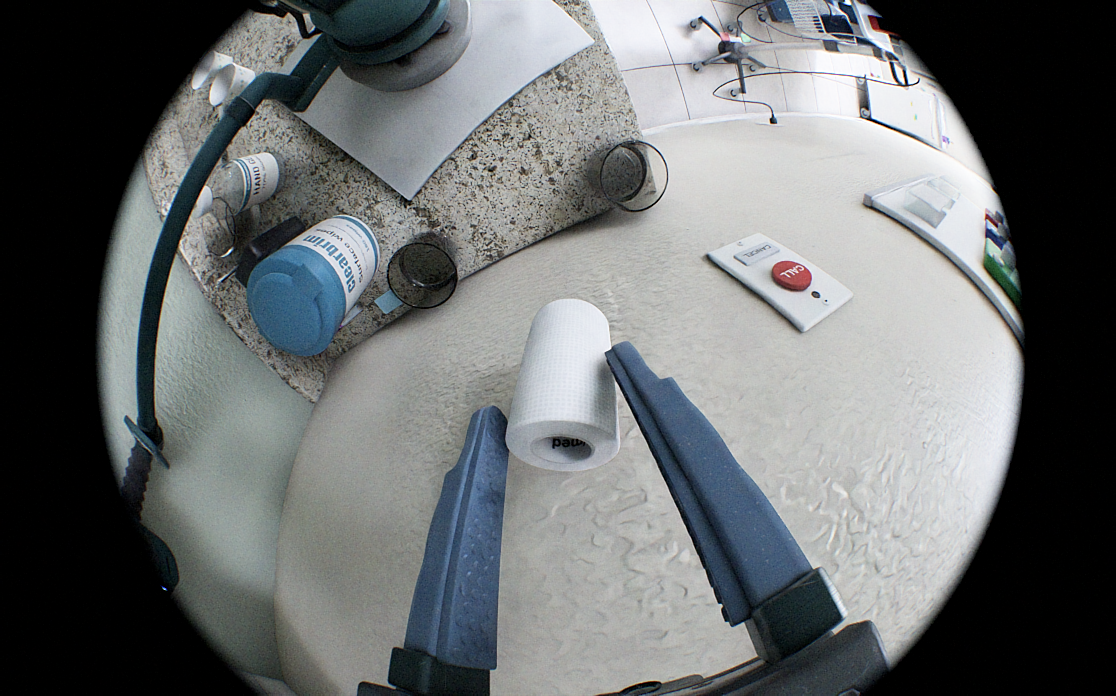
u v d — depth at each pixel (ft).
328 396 1.094
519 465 0.508
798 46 0.945
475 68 0.620
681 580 0.274
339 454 0.744
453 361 0.832
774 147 1.328
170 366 0.290
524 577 0.351
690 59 2.332
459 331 0.943
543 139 0.901
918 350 0.251
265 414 0.779
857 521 0.190
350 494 0.599
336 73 0.430
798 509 0.262
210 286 0.528
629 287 0.754
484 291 1.085
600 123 0.888
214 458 0.420
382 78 0.467
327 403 1.048
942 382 0.175
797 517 0.256
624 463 0.438
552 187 1.048
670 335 0.586
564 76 0.726
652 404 0.222
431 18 0.296
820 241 0.578
